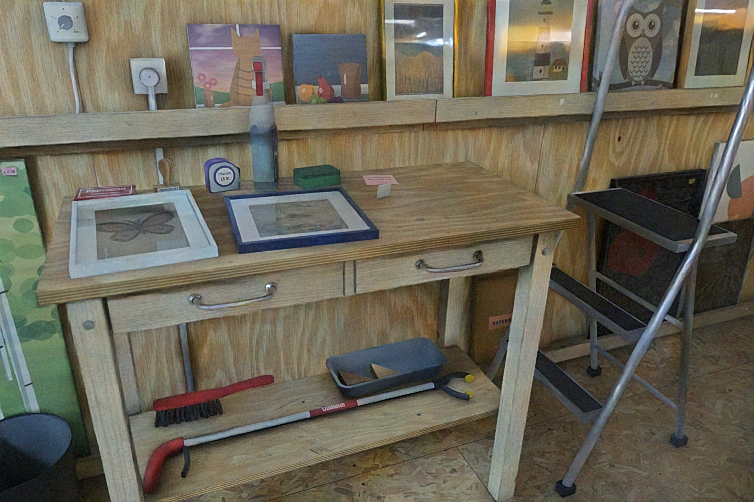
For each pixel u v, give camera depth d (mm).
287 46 1331
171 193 1165
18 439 1323
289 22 1312
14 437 1317
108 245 951
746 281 2328
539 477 1570
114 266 876
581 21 1567
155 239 979
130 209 1101
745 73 1861
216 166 1213
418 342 1609
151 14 1202
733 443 1713
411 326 1805
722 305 2303
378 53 1420
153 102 1214
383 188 1232
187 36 1244
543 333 1967
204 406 1346
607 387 1945
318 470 1572
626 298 2091
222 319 1544
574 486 1507
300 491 1504
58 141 1154
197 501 1466
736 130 1224
